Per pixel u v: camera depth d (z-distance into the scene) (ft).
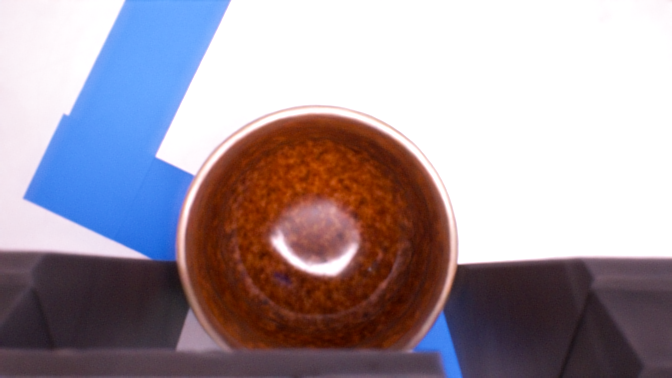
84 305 0.291
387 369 0.188
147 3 0.674
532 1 0.694
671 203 0.704
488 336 0.394
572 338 0.265
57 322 0.261
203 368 0.186
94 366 0.185
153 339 0.414
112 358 0.189
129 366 0.186
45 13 0.670
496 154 0.694
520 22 0.694
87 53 0.673
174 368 0.186
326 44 0.684
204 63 0.679
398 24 0.688
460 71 0.691
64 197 0.672
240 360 0.190
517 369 0.336
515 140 0.695
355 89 0.686
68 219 0.673
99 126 0.673
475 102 0.693
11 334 0.224
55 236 0.673
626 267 0.252
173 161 0.678
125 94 0.674
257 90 0.682
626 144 0.701
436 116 0.691
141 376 0.182
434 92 0.690
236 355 0.192
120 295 0.344
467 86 0.692
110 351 0.192
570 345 0.267
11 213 0.671
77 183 0.673
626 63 0.700
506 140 0.695
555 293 0.284
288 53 0.683
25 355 0.189
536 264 0.309
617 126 0.700
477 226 0.694
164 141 0.678
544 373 0.297
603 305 0.239
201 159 0.680
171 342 0.466
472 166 0.693
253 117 0.682
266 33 0.681
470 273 0.443
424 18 0.689
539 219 0.697
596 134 0.699
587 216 0.700
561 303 0.277
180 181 0.678
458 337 0.478
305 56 0.683
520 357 0.332
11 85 0.669
